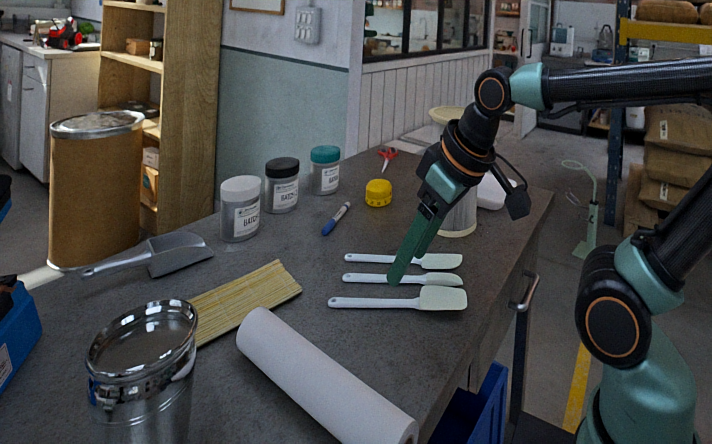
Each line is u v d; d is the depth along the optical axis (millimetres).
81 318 552
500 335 829
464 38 3322
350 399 433
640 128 4798
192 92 2307
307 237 836
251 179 848
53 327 529
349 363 540
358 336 589
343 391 441
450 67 3008
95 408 326
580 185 3511
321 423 435
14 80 2699
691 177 2629
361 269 749
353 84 1995
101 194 1904
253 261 737
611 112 2832
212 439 418
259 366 496
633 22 2786
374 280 711
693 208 341
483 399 1102
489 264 800
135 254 712
